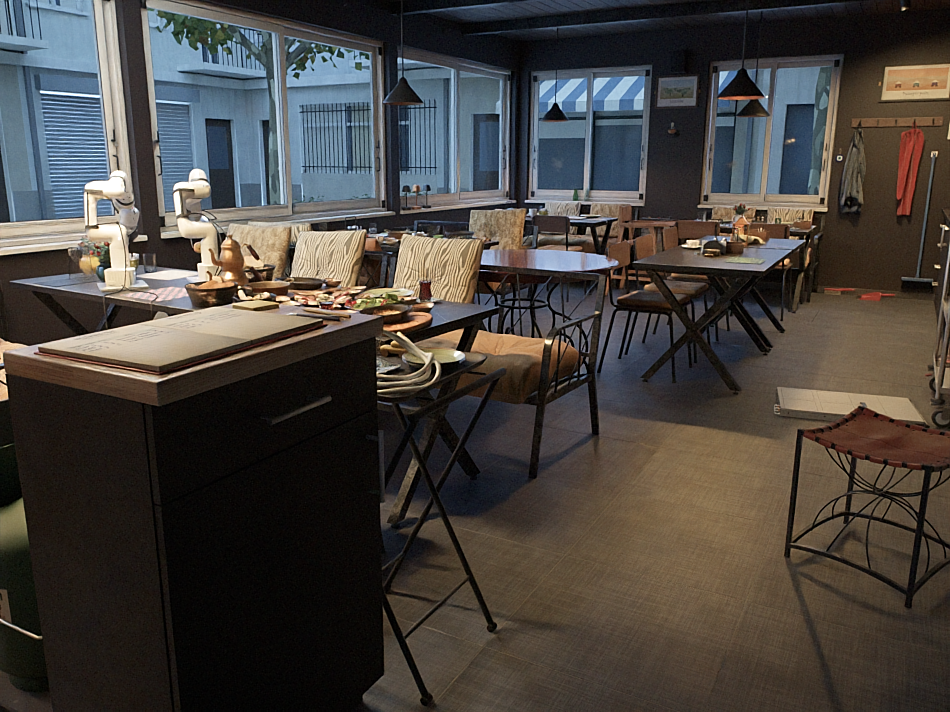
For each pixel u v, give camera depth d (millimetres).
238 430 1387
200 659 1370
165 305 3263
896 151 7580
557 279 4192
